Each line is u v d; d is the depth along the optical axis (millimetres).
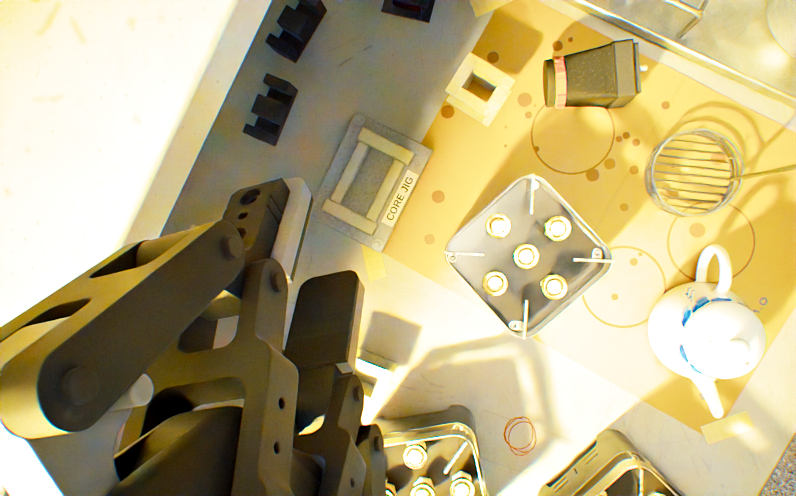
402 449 556
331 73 610
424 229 602
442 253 601
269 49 618
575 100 544
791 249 561
